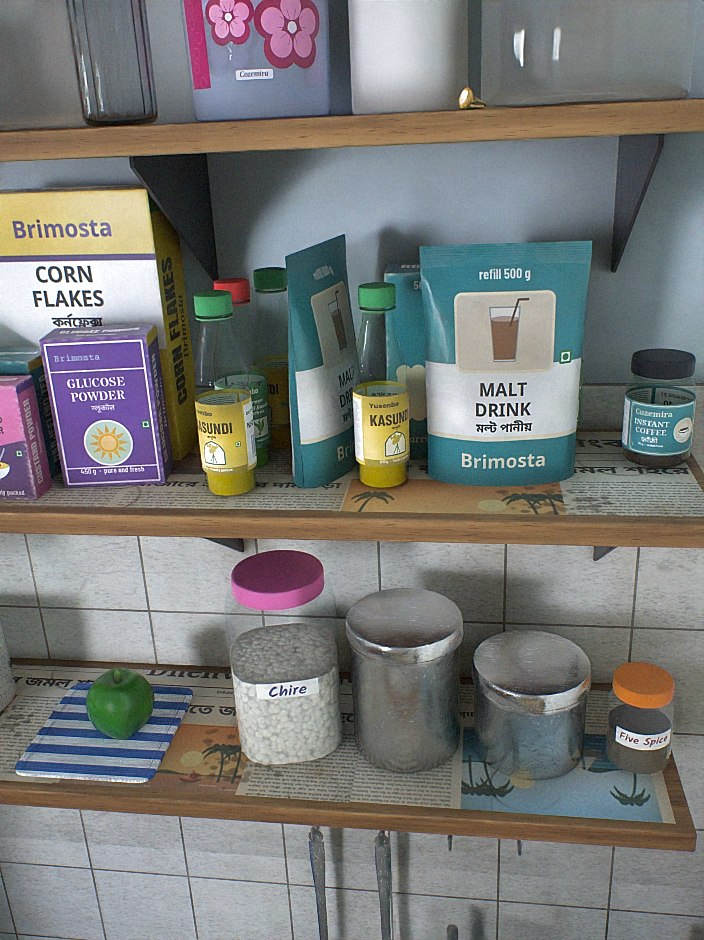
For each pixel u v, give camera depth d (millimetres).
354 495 823
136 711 996
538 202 893
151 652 1156
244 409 805
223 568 1094
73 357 822
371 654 901
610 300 919
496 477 824
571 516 761
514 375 793
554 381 796
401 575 1063
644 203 880
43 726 1043
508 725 911
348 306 880
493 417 805
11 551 1128
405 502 803
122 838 1287
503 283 779
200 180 899
